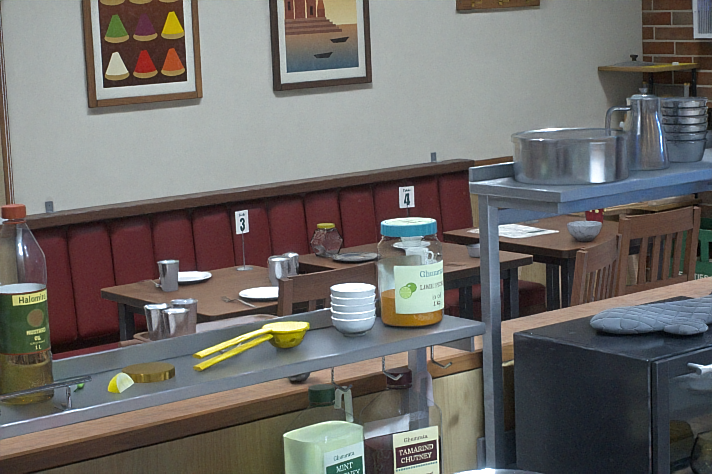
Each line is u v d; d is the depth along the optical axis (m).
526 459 2.933
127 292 5.633
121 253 6.332
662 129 2.984
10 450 2.445
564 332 2.902
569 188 2.783
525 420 2.922
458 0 7.353
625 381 2.722
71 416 2.260
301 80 6.871
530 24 7.661
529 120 7.715
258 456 2.699
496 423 2.969
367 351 2.572
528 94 7.695
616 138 2.826
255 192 6.668
